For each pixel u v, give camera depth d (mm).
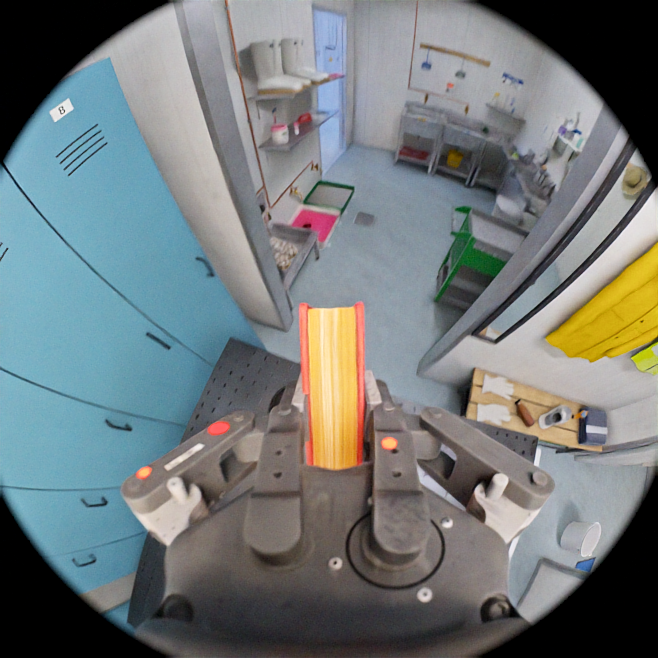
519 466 53
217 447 74
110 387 533
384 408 92
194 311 844
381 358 1729
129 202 437
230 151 635
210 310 940
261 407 791
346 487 59
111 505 526
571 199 349
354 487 58
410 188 2645
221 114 516
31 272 249
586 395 956
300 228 1889
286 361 859
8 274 195
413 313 1878
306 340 111
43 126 136
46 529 231
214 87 431
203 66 352
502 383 1171
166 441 835
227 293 1021
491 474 56
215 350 1060
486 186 2771
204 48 310
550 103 1073
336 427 117
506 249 1241
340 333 114
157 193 507
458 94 1930
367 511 50
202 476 67
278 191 1910
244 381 831
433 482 656
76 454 408
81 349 420
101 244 407
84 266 380
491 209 2511
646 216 198
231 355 876
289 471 58
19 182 151
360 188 2637
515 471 51
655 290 251
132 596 399
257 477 56
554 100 988
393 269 2073
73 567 266
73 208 300
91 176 307
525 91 1395
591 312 478
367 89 2346
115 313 508
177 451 68
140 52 262
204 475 68
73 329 388
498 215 2057
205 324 934
